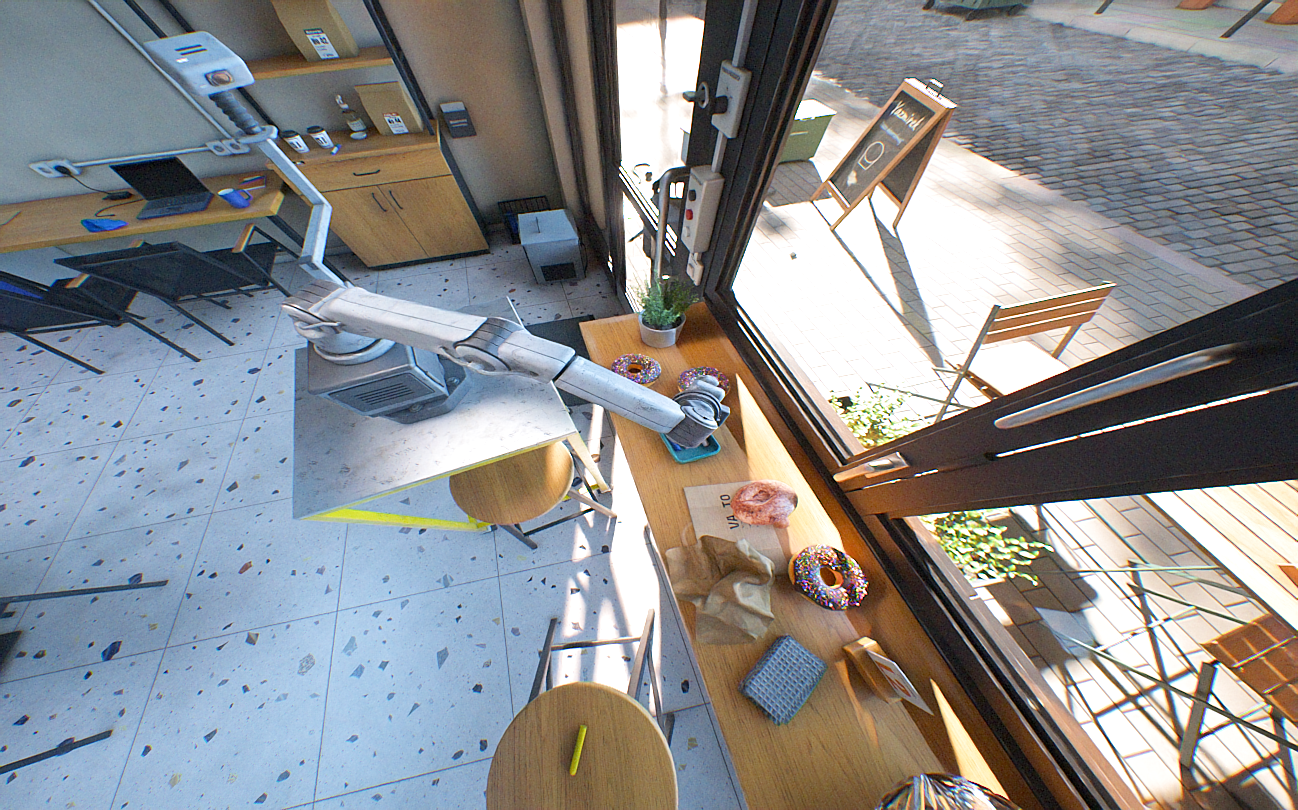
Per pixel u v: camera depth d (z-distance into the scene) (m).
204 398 2.103
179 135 2.016
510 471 1.023
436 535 1.598
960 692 0.500
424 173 2.114
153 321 2.517
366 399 0.678
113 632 1.441
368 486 0.717
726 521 0.640
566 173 2.422
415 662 1.340
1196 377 0.232
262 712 1.278
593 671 1.301
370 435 0.784
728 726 0.491
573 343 2.208
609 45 1.141
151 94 1.844
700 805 1.103
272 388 2.122
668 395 0.803
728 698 0.507
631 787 0.660
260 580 1.526
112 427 2.015
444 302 2.489
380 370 0.628
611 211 1.784
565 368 0.396
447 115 2.140
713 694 0.511
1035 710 0.431
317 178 2.026
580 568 1.495
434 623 1.408
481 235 2.575
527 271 2.643
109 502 1.760
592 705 0.727
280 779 1.179
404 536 1.602
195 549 1.612
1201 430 0.236
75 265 1.648
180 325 2.480
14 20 1.553
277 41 1.762
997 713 0.465
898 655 0.526
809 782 0.458
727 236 0.752
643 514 1.609
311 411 0.827
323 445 0.775
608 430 1.859
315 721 1.257
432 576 1.504
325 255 2.870
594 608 1.412
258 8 1.656
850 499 0.625
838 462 0.629
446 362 0.838
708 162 0.729
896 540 0.554
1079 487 0.309
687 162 0.836
